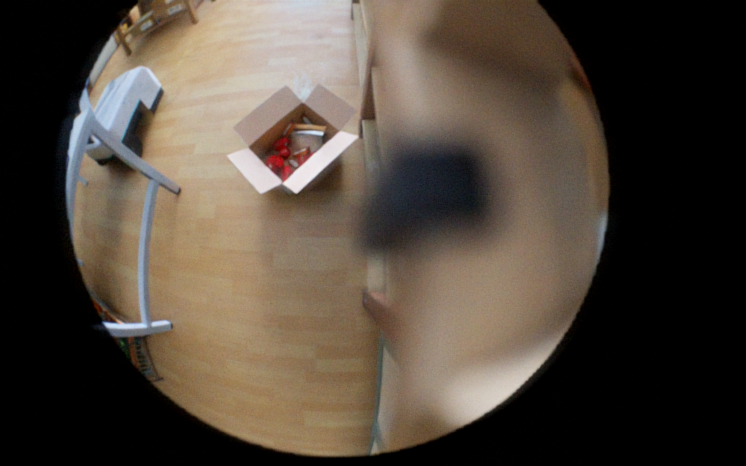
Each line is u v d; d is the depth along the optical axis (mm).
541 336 56
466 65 101
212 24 1524
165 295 851
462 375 56
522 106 95
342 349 816
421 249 80
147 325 603
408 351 77
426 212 70
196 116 1175
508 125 90
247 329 833
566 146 89
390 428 68
